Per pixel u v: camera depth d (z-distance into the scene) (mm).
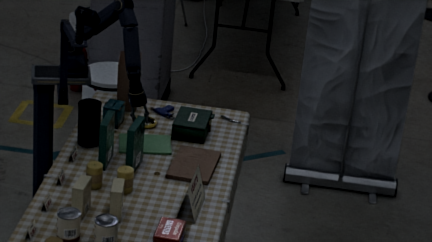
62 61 4374
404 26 5490
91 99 4548
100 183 4241
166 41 6441
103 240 3822
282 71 7352
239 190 5804
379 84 5647
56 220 4011
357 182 5866
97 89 5543
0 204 5464
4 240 5167
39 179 4836
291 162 5918
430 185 6039
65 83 4422
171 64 7299
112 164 4442
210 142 4698
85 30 4505
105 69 5656
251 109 6753
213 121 4892
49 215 4039
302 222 5555
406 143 6500
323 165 5899
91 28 4486
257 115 6681
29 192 5597
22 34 7562
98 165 4220
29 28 7676
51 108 4689
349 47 5580
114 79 5556
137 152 4377
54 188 4224
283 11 8454
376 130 5764
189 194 4030
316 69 5659
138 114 4892
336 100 5720
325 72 5659
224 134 4781
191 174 4382
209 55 7502
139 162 4443
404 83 5625
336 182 5879
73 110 6524
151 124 4767
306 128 5816
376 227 5572
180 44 7642
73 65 4591
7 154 5950
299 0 6604
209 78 7138
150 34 6255
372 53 5577
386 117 5723
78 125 4527
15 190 5603
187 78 7108
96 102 4548
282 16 8348
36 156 4782
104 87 5527
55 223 3991
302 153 5885
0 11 7932
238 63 7415
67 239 3856
